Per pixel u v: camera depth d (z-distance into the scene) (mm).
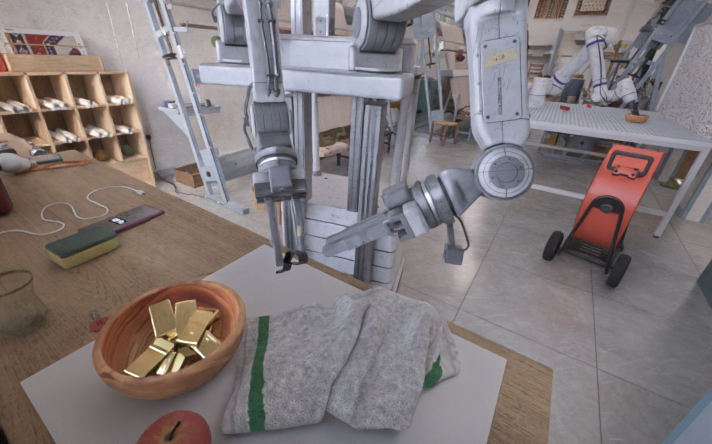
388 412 332
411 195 403
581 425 1145
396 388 355
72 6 2263
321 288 551
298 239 478
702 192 2668
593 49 2835
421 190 396
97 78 2271
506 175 358
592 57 2847
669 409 1214
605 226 1843
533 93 3387
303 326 450
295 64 907
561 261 2099
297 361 380
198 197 2734
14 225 692
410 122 1302
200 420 298
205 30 3092
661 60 3570
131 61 2656
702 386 1310
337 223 1291
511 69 359
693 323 1637
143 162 2709
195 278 561
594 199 1815
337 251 438
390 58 748
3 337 433
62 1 2214
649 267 2083
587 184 3500
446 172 384
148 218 736
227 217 2434
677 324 1625
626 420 1169
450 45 5365
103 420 342
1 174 946
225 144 3652
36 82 2216
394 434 343
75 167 1027
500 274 1939
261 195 481
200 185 2940
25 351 415
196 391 376
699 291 1878
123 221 709
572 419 1163
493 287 1824
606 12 8721
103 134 2312
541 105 3387
